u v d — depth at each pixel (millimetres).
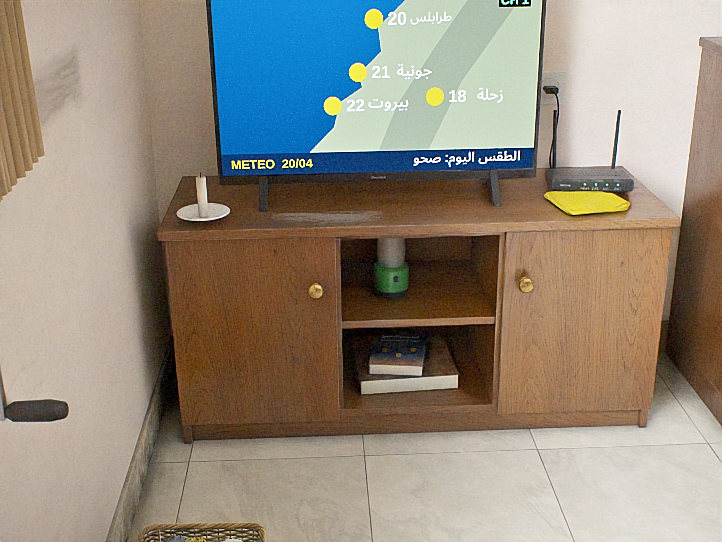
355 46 2066
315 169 2165
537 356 2173
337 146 2147
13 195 1294
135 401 2079
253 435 2253
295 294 2088
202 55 2301
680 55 2356
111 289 1875
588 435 2253
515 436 2253
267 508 2003
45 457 1407
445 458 2170
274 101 2102
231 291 2078
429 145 2156
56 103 1520
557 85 2360
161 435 2276
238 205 2167
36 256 1390
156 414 2270
